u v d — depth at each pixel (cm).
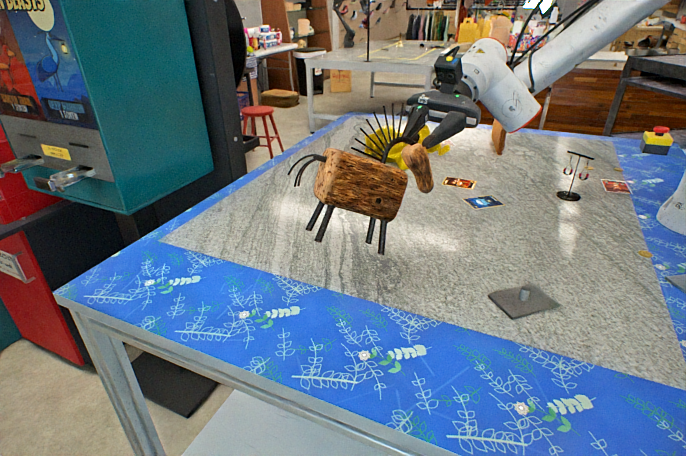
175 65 112.3
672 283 76.9
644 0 76.0
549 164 128.9
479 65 78.0
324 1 668.1
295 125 479.6
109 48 94.6
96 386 166.1
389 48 472.1
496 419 53.8
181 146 120.2
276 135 386.0
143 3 99.9
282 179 123.0
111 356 87.2
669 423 52.8
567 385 58.1
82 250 156.6
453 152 140.0
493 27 349.7
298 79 604.0
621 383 58.2
